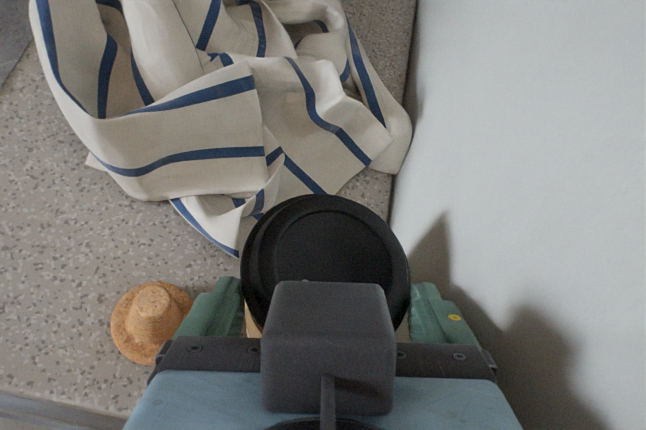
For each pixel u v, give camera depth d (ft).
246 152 1.184
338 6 1.405
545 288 0.598
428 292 0.739
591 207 0.558
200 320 0.625
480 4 1.101
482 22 1.058
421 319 0.666
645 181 0.492
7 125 1.137
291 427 0.354
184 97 1.029
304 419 0.377
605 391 0.467
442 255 0.920
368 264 0.799
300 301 0.441
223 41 1.195
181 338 0.518
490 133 0.867
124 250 1.087
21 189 1.085
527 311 0.620
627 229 0.497
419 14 1.652
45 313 0.995
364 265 0.797
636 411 0.429
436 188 1.047
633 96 0.543
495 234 0.751
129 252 1.088
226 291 0.723
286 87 1.207
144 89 1.084
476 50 1.046
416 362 0.487
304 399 0.394
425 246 1.016
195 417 0.392
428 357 0.496
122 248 1.088
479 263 0.774
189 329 0.603
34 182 1.099
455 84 1.114
